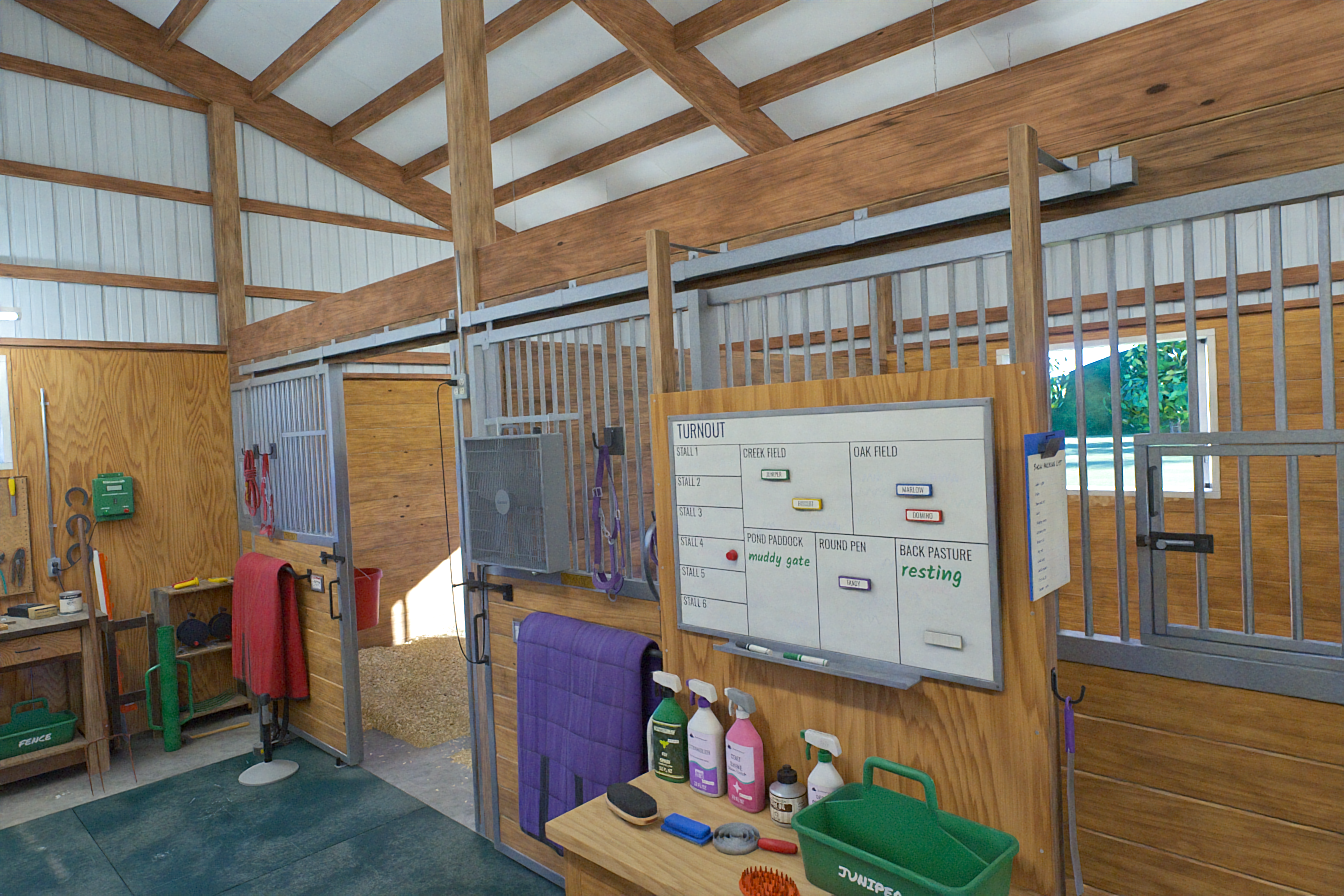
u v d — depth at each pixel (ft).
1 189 16.042
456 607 22.683
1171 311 16.509
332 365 14.440
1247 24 5.275
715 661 7.135
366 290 13.882
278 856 11.672
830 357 7.556
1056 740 5.320
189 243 18.476
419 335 12.131
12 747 14.327
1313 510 14.577
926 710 5.766
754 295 8.043
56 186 16.713
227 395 18.453
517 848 11.045
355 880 10.937
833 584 6.206
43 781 14.744
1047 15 13.134
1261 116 5.188
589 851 6.170
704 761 6.867
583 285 9.488
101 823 12.974
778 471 6.476
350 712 14.552
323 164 20.777
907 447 5.726
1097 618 17.167
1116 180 5.571
